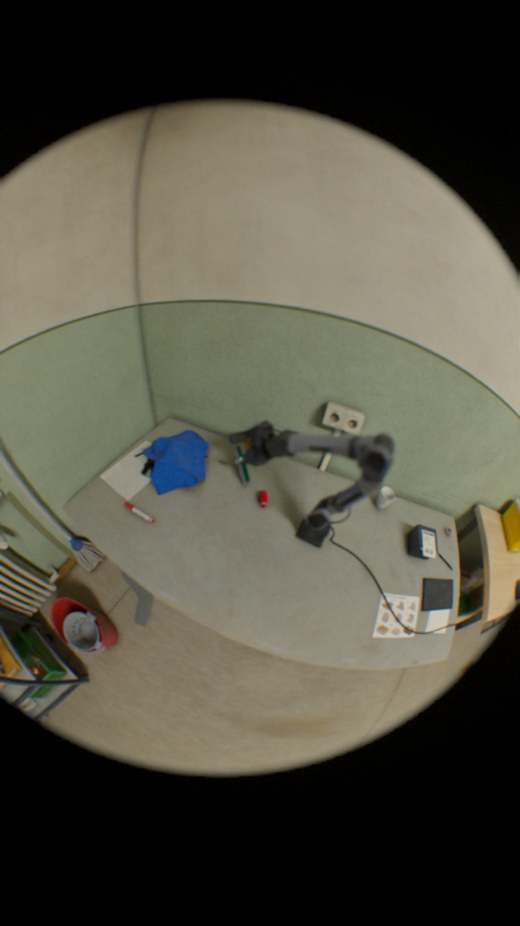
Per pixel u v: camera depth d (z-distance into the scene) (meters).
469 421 0.398
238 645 0.775
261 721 0.319
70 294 0.549
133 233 0.613
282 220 0.409
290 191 0.315
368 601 0.414
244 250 0.536
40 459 0.673
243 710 0.405
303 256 0.468
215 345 0.822
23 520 0.710
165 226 0.562
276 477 0.848
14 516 0.657
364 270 0.398
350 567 0.523
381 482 0.365
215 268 0.621
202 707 0.426
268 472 0.871
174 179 0.380
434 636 0.187
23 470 0.601
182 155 0.265
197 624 0.879
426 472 0.606
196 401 1.049
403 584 0.418
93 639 0.609
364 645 0.297
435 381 0.443
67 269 0.477
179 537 0.639
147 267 0.722
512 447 0.237
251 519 0.698
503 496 0.307
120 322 0.827
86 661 0.542
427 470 0.600
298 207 0.352
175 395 1.098
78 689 0.333
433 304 0.319
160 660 0.670
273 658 0.690
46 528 0.737
